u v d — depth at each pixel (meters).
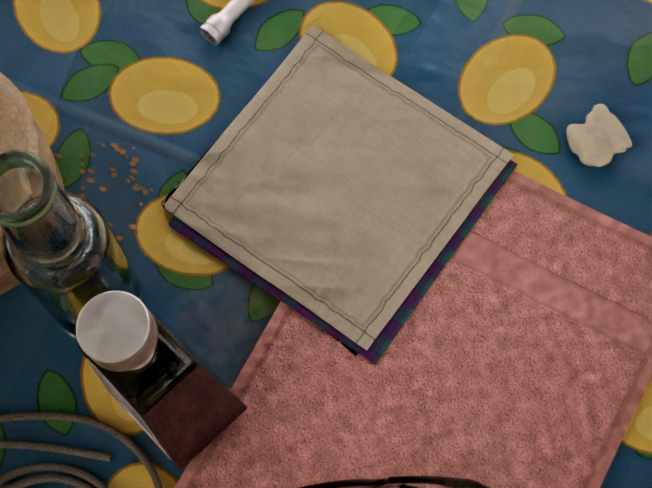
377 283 0.842
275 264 0.850
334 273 0.845
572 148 0.874
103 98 0.897
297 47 0.903
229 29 0.901
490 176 0.865
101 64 0.905
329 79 0.896
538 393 0.822
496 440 0.812
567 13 0.914
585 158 0.865
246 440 0.814
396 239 0.852
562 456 0.809
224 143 0.880
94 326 0.658
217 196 0.867
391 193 0.862
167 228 0.866
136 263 0.858
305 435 0.814
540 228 0.857
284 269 0.847
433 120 0.881
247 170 0.873
